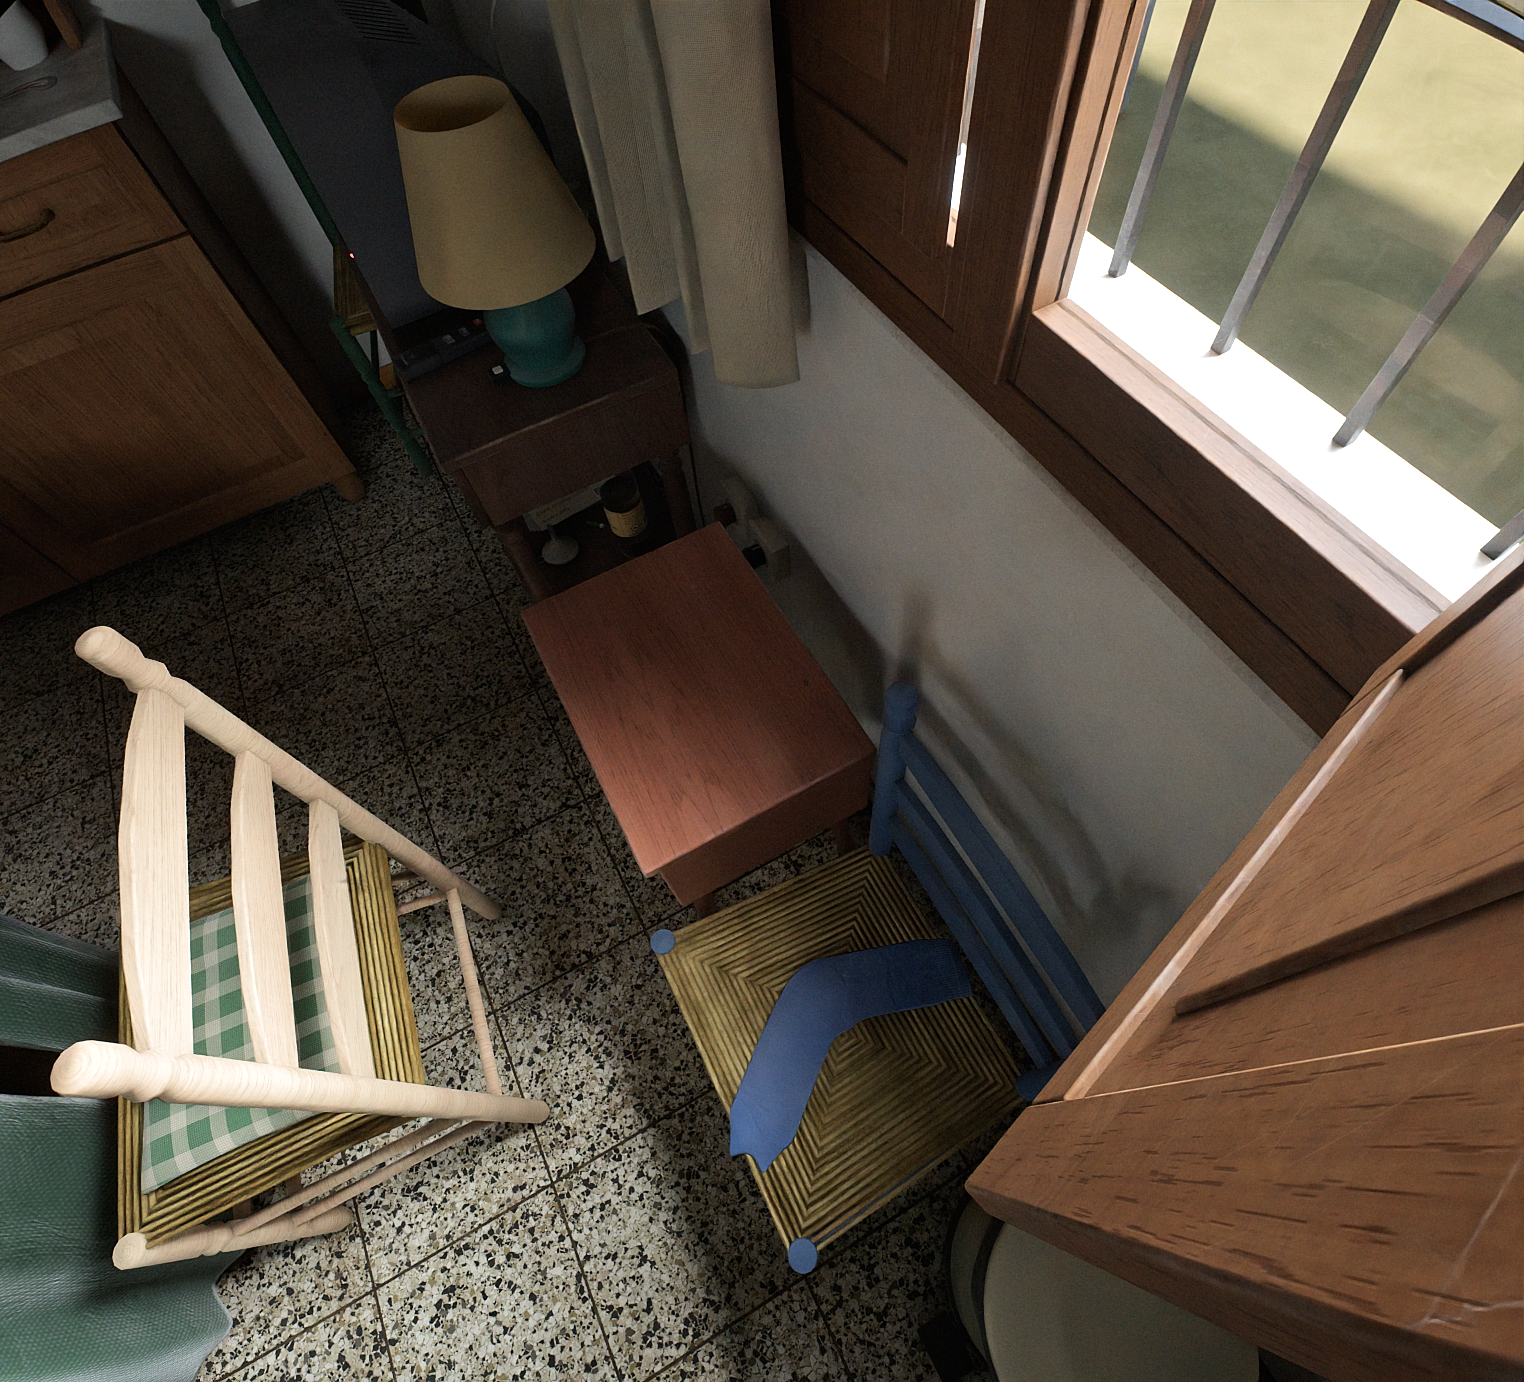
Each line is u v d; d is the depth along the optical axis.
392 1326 1.199
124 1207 0.904
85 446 1.644
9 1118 0.896
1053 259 0.513
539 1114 1.275
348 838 1.113
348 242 1.149
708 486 1.630
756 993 1.090
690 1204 1.255
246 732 0.843
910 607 0.970
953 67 0.481
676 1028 1.388
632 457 1.340
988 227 0.520
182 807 0.706
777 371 0.788
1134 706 0.645
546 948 1.471
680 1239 1.232
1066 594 0.659
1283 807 0.328
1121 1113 0.192
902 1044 1.046
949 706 1.003
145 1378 1.031
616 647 1.072
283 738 1.734
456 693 1.763
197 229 1.524
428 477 2.111
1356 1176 0.091
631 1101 1.334
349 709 1.761
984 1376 1.127
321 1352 1.188
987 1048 1.031
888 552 0.953
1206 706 0.565
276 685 1.806
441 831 1.601
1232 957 0.224
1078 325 0.531
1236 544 0.474
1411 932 0.142
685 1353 1.163
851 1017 1.056
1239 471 0.458
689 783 0.966
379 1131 0.925
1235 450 0.466
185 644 1.884
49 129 1.246
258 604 1.930
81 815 1.672
